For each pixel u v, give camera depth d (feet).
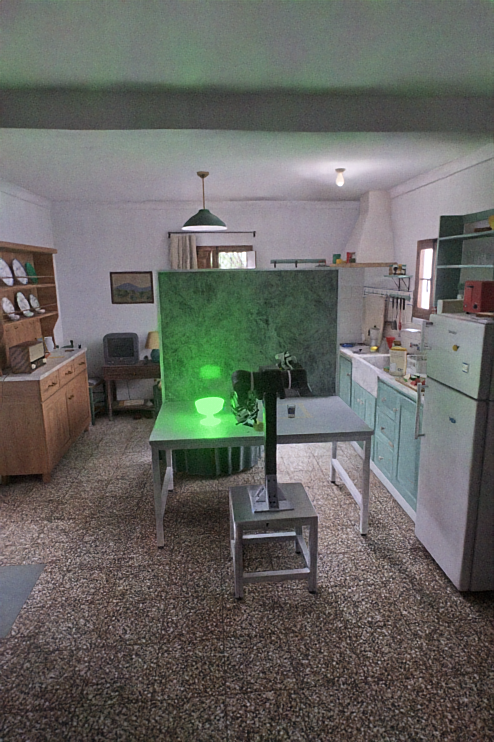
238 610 7.955
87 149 10.085
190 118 7.088
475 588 8.146
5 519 11.011
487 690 6.385
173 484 12.697
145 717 6.069
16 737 5.831
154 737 5.806
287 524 7.979
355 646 7.162
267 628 7.547
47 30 5.116
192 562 9.292
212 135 7.410
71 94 6.854
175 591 8.449
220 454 12.834
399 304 15.574
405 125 7.394
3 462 12.556
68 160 11.058
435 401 8.779
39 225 16.476
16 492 12.363
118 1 4.597
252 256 17.821
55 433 13.265
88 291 18.353
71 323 18.560
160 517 9.590
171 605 8.097
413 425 10.340
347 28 5.174
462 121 7.436
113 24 5.020
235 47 5.583
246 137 7.510
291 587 8.512
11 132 7.094
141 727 5.936
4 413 12.276
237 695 6.365
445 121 7.415
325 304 11.717
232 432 9.572
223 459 12.872
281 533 9.447
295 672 6.715
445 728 5.867
